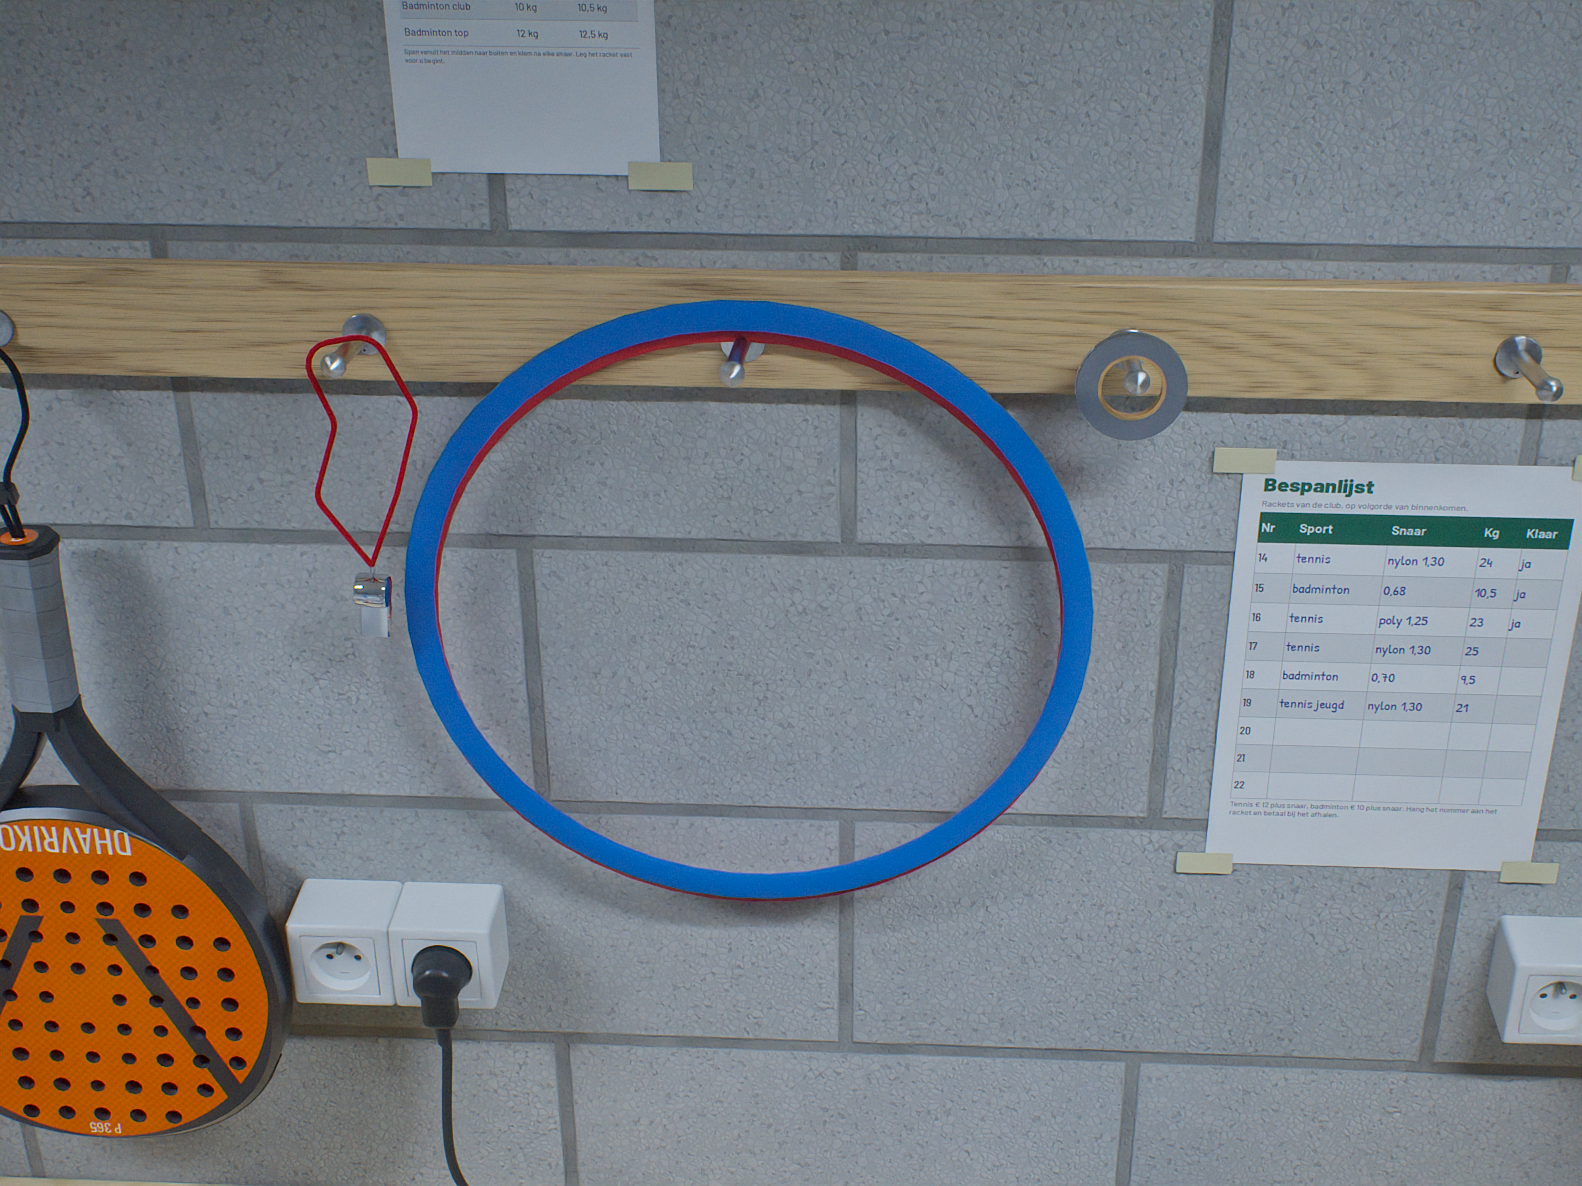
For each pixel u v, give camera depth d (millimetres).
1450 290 1249
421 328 1293
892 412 1322
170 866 1422
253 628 1418
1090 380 1240
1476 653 1379
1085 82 1219
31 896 1438
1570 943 1450
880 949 1518
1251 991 1518
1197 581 1366
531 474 1354
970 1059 1561
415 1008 1565
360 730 1452
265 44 1233
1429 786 1428
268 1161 1643
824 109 1234
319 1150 1635
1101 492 1340
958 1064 1563
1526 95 1210
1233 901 1482
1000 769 1441
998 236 1265
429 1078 1596
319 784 1475
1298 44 1203
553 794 1469
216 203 1280
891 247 1271
